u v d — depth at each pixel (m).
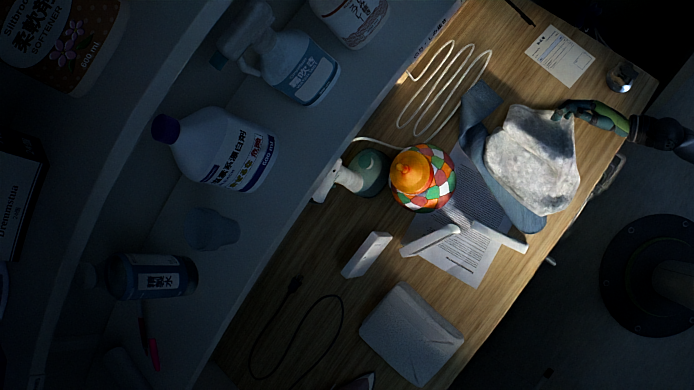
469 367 1.638
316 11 0.487
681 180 1.833
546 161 0.966
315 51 0.509
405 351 0.822
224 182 0.469
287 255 0.955
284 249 0.959
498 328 1.686
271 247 0.520
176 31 0.254
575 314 1.690
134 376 0.422
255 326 0.900
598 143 1.008
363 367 0.872
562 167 0.957
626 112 1.026
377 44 0.596
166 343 0.472
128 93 0.242
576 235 1.788
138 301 0.483
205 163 0.421
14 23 0.154
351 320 0.907
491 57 1.081
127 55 0.252
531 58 1.076
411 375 0.809
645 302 1.562
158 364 0.454
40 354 0.185
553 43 1.085
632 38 1.869
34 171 0.212
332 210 0.985
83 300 0.427
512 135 0.973
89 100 0.244
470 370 1.634
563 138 1.002
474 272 0.934
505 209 0.965
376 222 0.974
